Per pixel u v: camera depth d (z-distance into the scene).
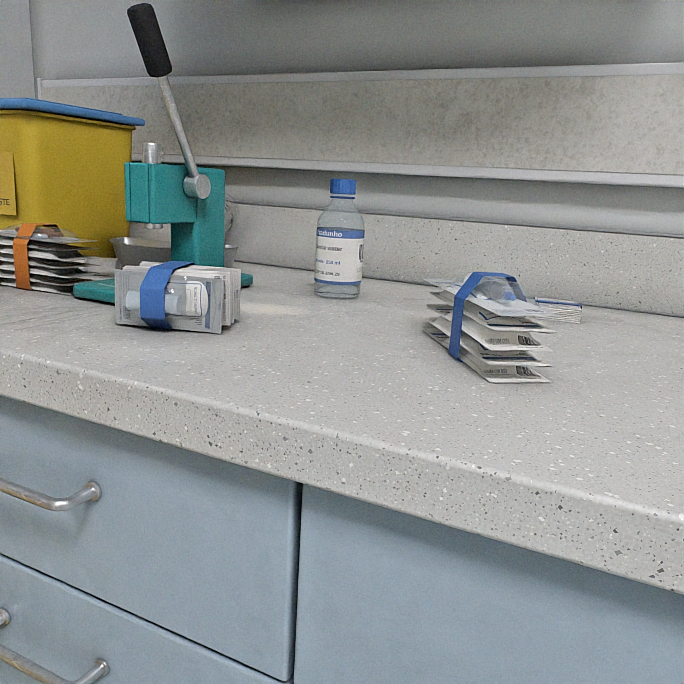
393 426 0.363
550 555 0.309
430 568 0.365
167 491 0.450
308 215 0.982
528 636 0.346
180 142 0.668
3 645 0.594
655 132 0.727
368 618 0.393
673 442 0.364
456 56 0.843
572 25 0.774
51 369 0.448
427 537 0.362
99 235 0.940
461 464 0.321
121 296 0.553
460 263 0.889
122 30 1.082
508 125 0.798
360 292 0.821
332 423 0.362
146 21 0.585
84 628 0.530
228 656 0.458
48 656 0.564
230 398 0.394
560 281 0.833
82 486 0.492
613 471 0.320
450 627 0.367
